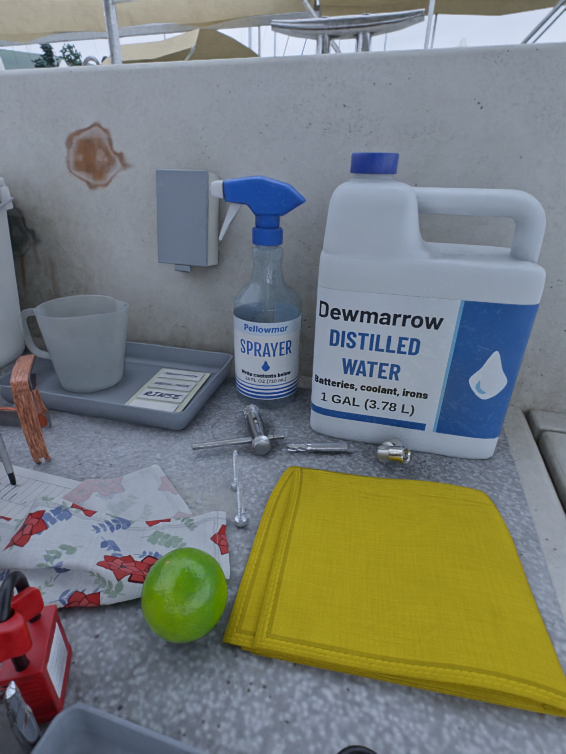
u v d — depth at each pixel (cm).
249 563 32.0
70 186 63.8
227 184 43.7
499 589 29.5
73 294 69.1
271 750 22.3
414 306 38.8
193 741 22.6
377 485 39.6
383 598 29.2
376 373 42.7
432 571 30.6
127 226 63.0
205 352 61.8
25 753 20.6
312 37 57.1
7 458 38.4
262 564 31.9
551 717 23.8
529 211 36.7
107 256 65.4
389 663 25.4
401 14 53.2
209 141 56.2
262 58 51.9
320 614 28.1
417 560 31.6
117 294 66.8
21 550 30.0
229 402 54.4
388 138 50.3
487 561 31.5
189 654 26.6
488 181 48.6
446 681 24.3
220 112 54.8
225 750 22.3
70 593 29.0
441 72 47.0
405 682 25.0
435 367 40.8
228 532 35.4
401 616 27.9
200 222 55.4
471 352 39.3
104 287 67.1
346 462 43.8
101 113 59.3
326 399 45.6
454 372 40.6
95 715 21.7
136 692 24.7
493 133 47.2
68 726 21.9
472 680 24.1
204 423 50.0
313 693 24.7
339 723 23.4
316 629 27.2
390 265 37.9
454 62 46.4
